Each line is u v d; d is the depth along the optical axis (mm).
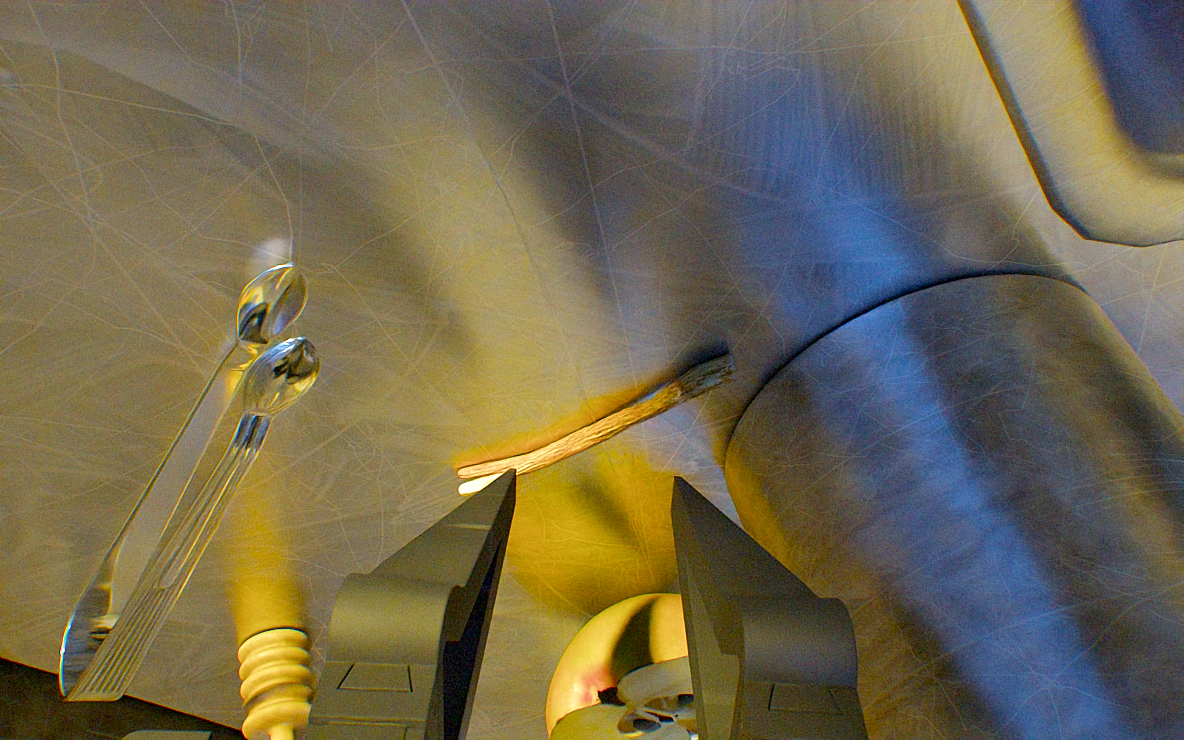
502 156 226
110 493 272
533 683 407
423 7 198
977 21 146
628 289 265
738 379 302
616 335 276
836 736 192
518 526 328
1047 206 282
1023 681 234
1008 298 287
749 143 241
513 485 269
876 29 227
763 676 201
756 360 298
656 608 350
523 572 348
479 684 397
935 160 259
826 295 285
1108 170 174
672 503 274
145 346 240
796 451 290
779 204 257
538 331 268
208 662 340
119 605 303
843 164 253
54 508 271
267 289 235
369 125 213
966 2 144
